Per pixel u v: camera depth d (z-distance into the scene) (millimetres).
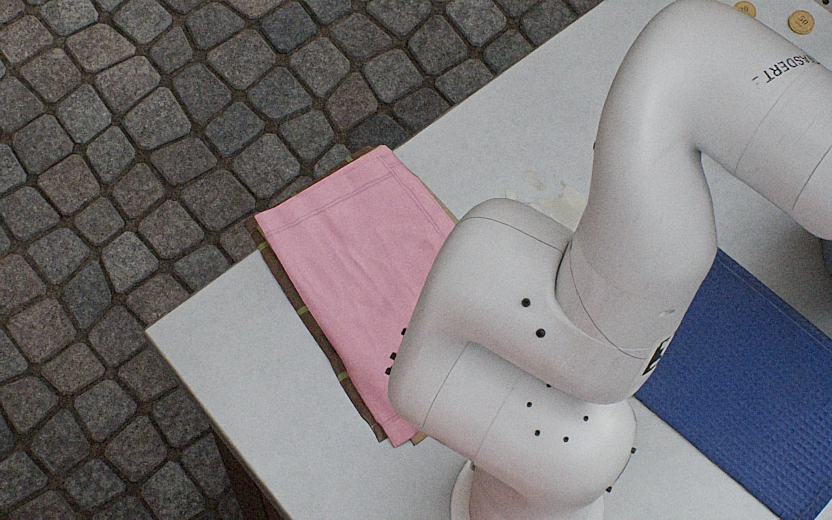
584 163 1673
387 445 1585
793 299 1632
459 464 1580
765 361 1609
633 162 1108
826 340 1614
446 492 1572
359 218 1638
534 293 1199
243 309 1624
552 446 1268
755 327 1618
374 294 1615
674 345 1613
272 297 1628
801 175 1089
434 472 1578
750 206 1661
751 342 1614
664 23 1117
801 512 1562
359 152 1680
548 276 1200
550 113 1689
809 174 1086
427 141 1679
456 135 1681
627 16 1723
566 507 1293
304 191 1650
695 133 1123
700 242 1138
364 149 1681
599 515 1556
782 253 1647
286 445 1584
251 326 1619
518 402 1274
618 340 1180
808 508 1563
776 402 1597
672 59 1106
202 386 1601
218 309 1624
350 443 1585
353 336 1599
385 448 1584
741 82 1098
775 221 1657
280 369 1607
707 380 1603
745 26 1116
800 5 1729
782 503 1564
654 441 1588
